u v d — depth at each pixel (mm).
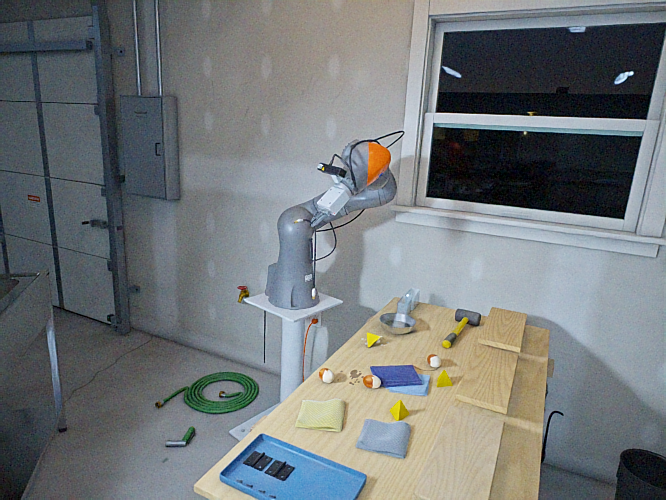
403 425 1232
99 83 2842
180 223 2957
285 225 1950
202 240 2902
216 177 2744
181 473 2028
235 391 2665
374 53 2160
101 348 3078
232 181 2696
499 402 1274
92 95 2977
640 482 1757
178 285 3086
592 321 1981
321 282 2566
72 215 3335
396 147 2208
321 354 2672
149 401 2530
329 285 2546
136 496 1893
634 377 1954
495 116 2014
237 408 2486
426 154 2185
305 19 2278
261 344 2864
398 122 2178
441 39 2093
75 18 2901
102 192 3078
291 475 1058
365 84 2211
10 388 2583
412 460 1130
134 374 2788
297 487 1024
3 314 1573
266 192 2604
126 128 2831
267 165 2562
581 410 2080
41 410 2190
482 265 2143
